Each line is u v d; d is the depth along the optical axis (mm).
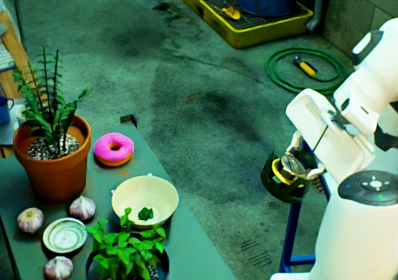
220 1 3772
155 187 1308
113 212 1301
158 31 3707
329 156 1048
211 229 2396
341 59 3483
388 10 3083
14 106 2273
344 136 1034
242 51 3530
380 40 1029
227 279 1162
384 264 532
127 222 1010
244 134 2894
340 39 3530
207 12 3717
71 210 1264
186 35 3673
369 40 1042
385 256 528
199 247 1226
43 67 3350
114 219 1284
